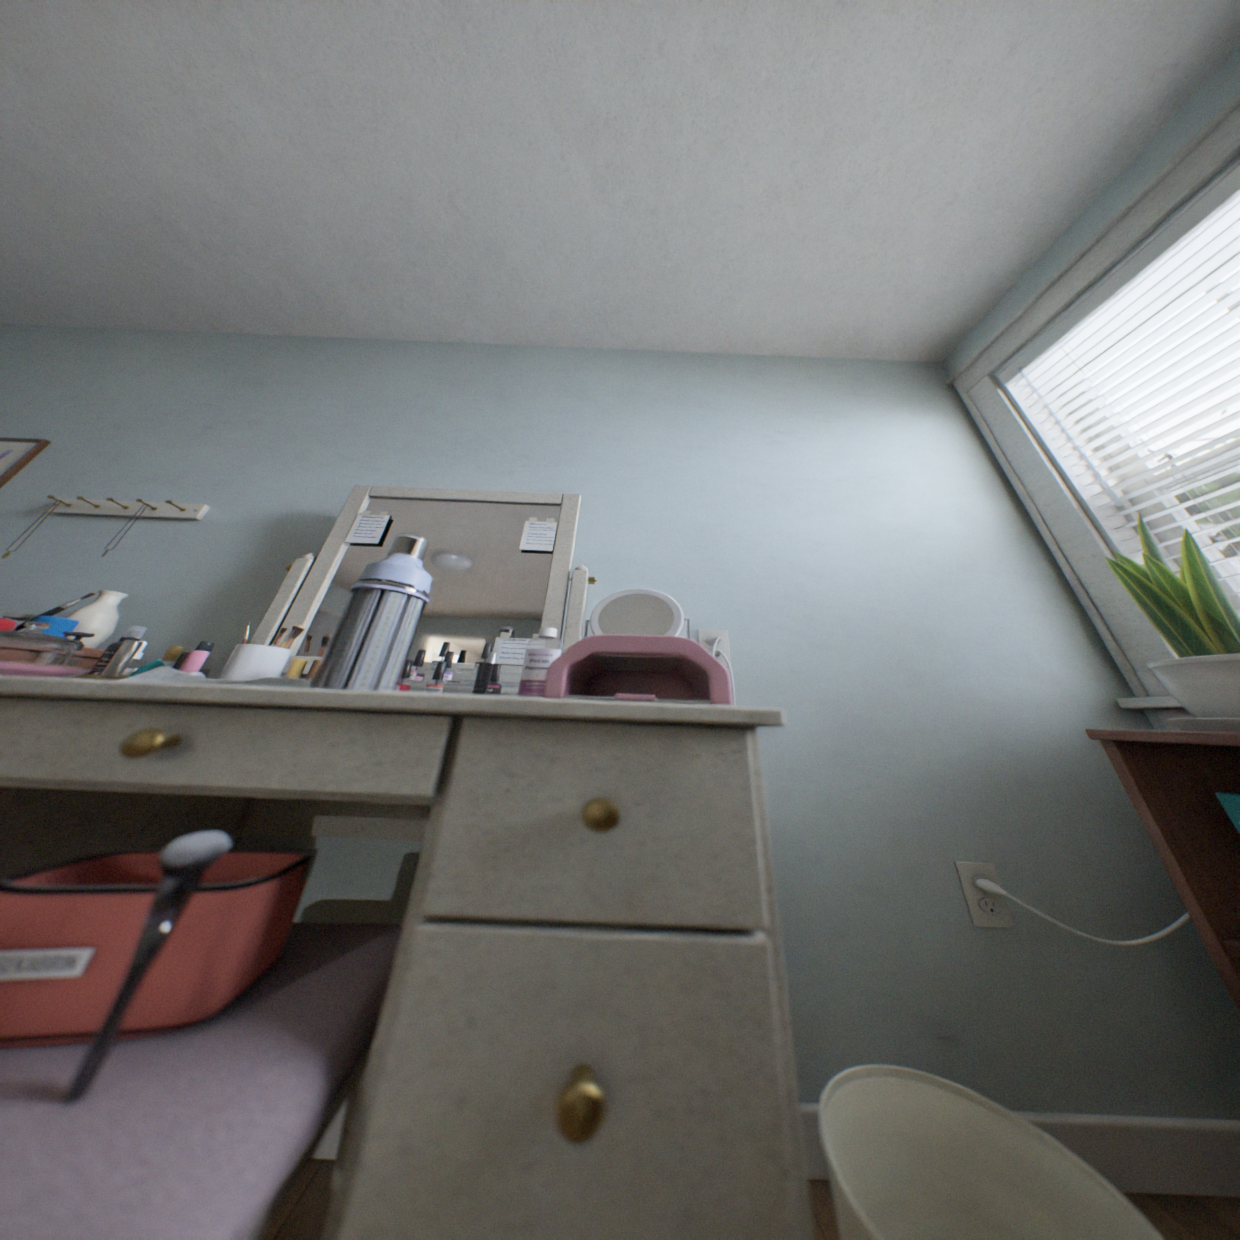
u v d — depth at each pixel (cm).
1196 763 61.0
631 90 82.8
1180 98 80.9
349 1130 33.7
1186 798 58.5
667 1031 25.8
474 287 122.3
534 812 31.8
